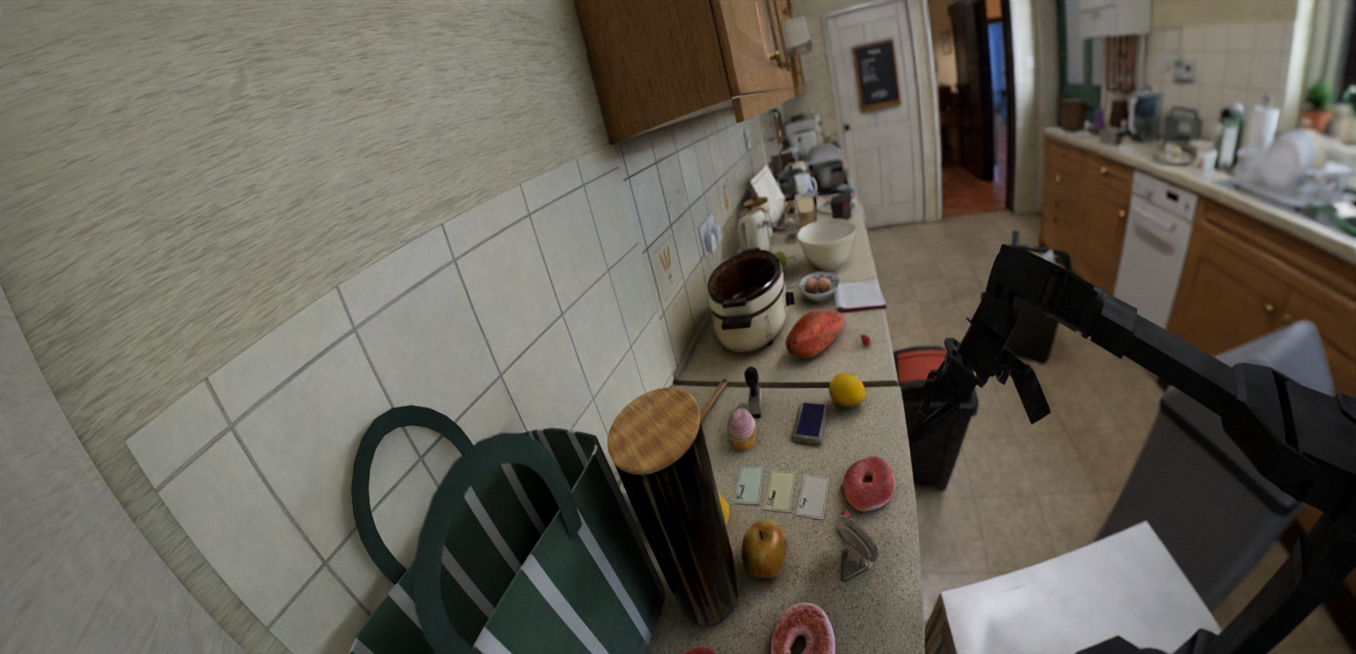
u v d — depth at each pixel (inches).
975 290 80.57
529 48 21.24
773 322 34.75
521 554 17.00
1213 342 19.21
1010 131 96.70
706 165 48.91
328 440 10.17
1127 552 10.14
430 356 14.88
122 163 3.78
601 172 27.75
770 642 14.50
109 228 3.56
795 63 82.17
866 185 133.99
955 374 11.08
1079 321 7.94
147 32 3.85
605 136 28.91
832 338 31.43
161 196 5.01
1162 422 16.33
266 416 8.07
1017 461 41.58
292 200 9.40
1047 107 81.15
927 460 46.20
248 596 6.33
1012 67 85.92
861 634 12.97
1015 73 85.07
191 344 5.98
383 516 11.82
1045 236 71.66
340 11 10.33
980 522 38.53
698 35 22.37
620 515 15.19
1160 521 15.45
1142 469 18.48
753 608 16.30
